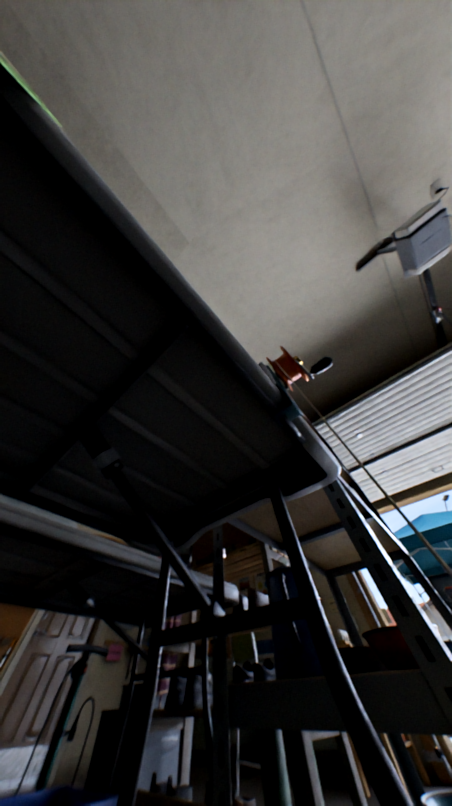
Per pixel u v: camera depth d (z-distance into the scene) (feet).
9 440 1.220
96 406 1.024
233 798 2.056
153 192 5.257
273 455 1.340
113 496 1.536
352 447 8.614
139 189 5.222
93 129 4.664
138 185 5.181
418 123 4.705
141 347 0.917
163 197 5.313
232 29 4.002
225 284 6.450
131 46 4.084
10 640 7.398
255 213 5.522
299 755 1.873
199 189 5.243
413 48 4.157
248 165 5.023
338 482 1.426
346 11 3.919
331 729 0.828
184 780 2.936
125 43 4.064
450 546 14.317
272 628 1.379
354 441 8.424
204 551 4.178
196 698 2.830
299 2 3.859
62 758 6.824
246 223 5.634
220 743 1.008
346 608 2.886
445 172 5.155
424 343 7.659
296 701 0.935
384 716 0.769
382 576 0.995
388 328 7.320
